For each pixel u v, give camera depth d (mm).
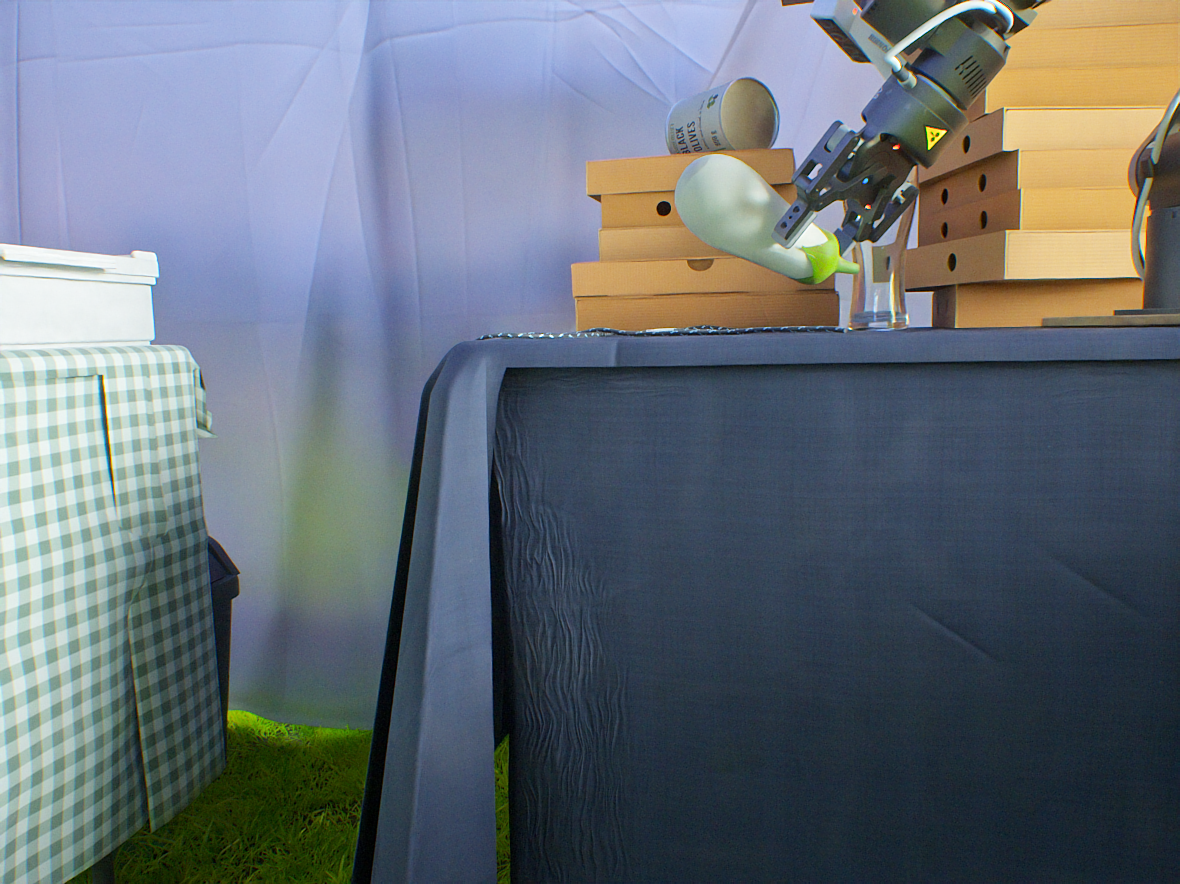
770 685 740
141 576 1062
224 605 1535
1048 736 693
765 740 746
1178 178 725
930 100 707
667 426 736
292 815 1406
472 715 724
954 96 715
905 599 706
